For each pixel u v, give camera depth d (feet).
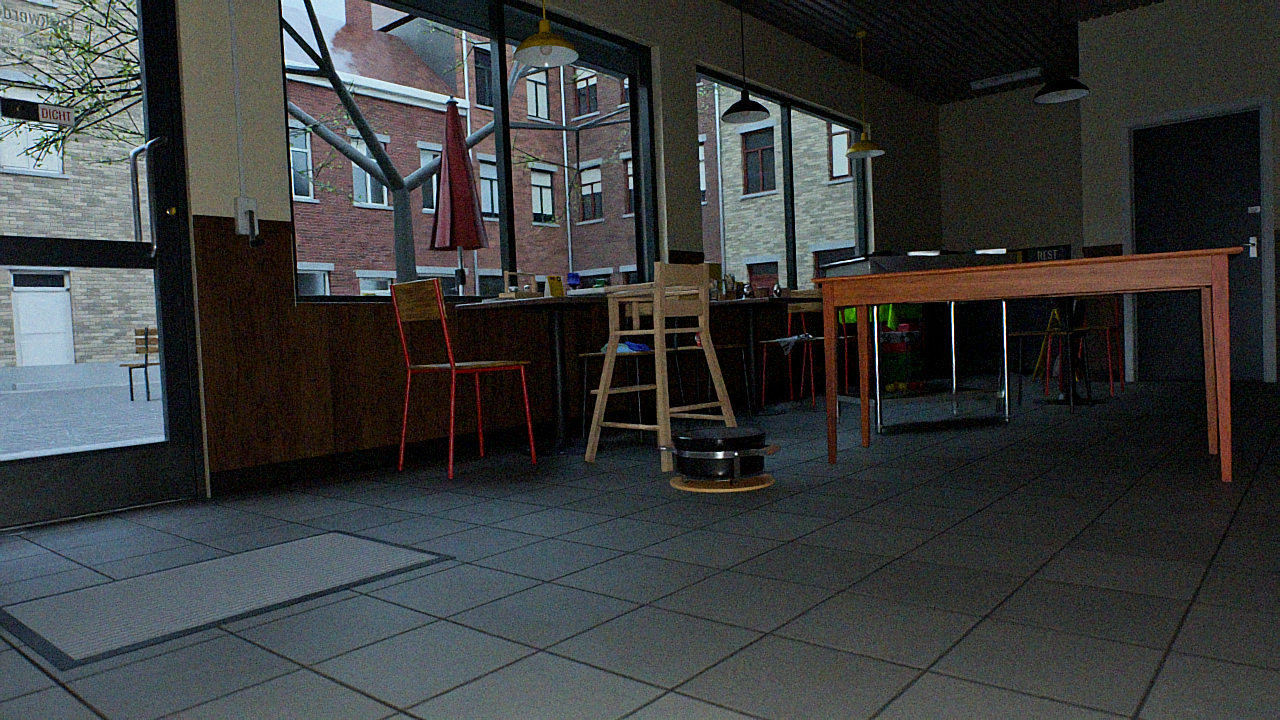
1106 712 3.916
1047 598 5.526
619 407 16.809
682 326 18.431
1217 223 20.682
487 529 8.264
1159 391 18.976
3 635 5.707
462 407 13.819
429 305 11.405
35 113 9.433
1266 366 19.976
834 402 11.145
